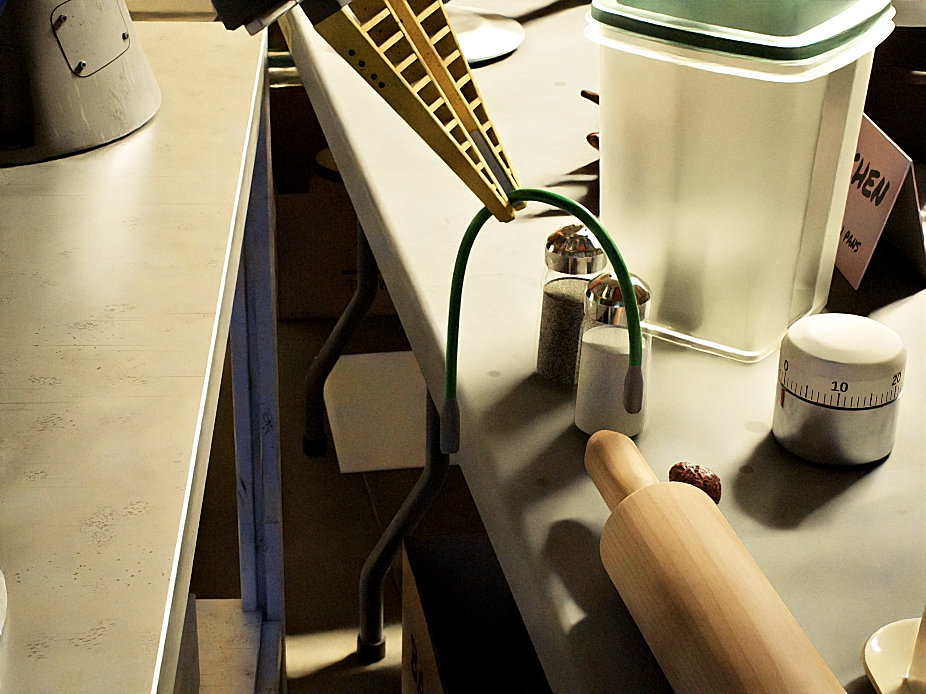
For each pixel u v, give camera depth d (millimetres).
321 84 1427
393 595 2091
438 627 1891
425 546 1842
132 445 934
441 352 1024
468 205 1207
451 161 824
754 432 946
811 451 914
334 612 2060
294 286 2687
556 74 1447
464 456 967
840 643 785
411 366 2587
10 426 949
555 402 970
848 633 792
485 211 846
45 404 970
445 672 1919
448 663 1915
